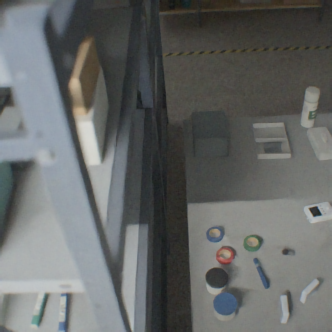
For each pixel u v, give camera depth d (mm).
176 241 2680
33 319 1202
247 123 2205
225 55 4176
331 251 1634
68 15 541
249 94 3703
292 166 1970
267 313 1477
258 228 1738
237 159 2026
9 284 805
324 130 2054
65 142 505
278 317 1463
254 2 4524
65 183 550
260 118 2227
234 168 1986
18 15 446
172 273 2520
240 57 4134
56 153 517
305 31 4429
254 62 4057
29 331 1199
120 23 1501
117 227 873
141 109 1894
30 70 441
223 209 1821
